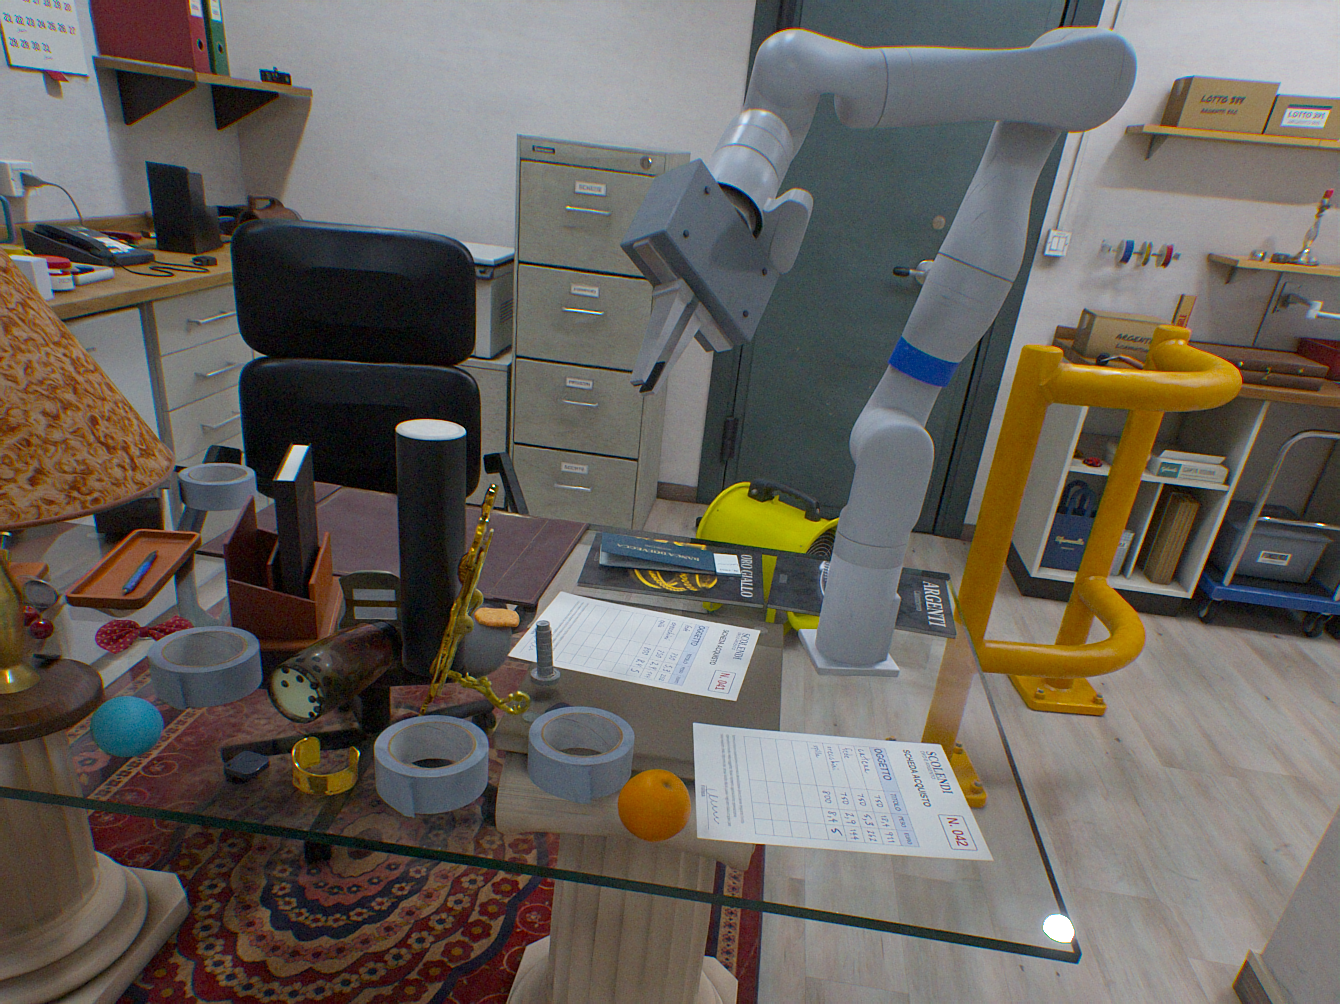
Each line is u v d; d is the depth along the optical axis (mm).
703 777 1051
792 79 918
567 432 3387
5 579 972
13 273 858
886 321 3703
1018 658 2258
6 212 2405
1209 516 3386
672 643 1323
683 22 3347
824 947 1894
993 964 1904
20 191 2654
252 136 3667
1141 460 2554
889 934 1945
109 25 2894
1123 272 3543
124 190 3109
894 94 958
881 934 1942
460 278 2042
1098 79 983
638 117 3489
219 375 2791
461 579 1024
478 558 1064
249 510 1259
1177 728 2821
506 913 1877
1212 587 3431
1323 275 3484
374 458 2115
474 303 2079
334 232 1951
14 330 838
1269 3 3163
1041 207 3471
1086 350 3288
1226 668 3216
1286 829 2428
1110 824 2362
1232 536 3493
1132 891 2148
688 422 3967
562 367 3286
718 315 879
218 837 1986
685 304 852
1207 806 2478
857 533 1220
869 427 1178
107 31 2902
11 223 2419
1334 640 3521
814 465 3987
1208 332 3603
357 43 3489
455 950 1783
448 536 1102
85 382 891
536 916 1878
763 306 910
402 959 1752
